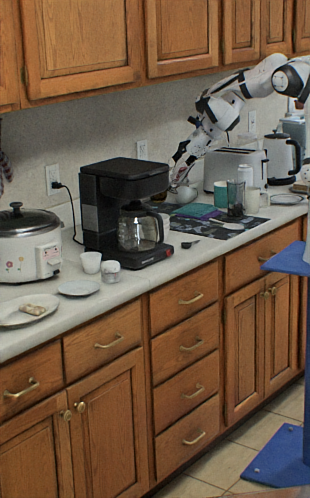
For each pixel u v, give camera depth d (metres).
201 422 3.102
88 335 2.488
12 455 2.311
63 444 2.479
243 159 3.537
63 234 3.172
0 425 2.266
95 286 2.577
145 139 3.564
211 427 3.168
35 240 2.606
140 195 2.675
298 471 3.187
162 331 2.832
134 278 2.676
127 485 2.796
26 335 2.269
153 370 2.804
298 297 3.626
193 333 2.954
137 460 2.814
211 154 3.620
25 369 2.294
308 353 3.078
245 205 3.342
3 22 2.420
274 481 3.130
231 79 3.007
